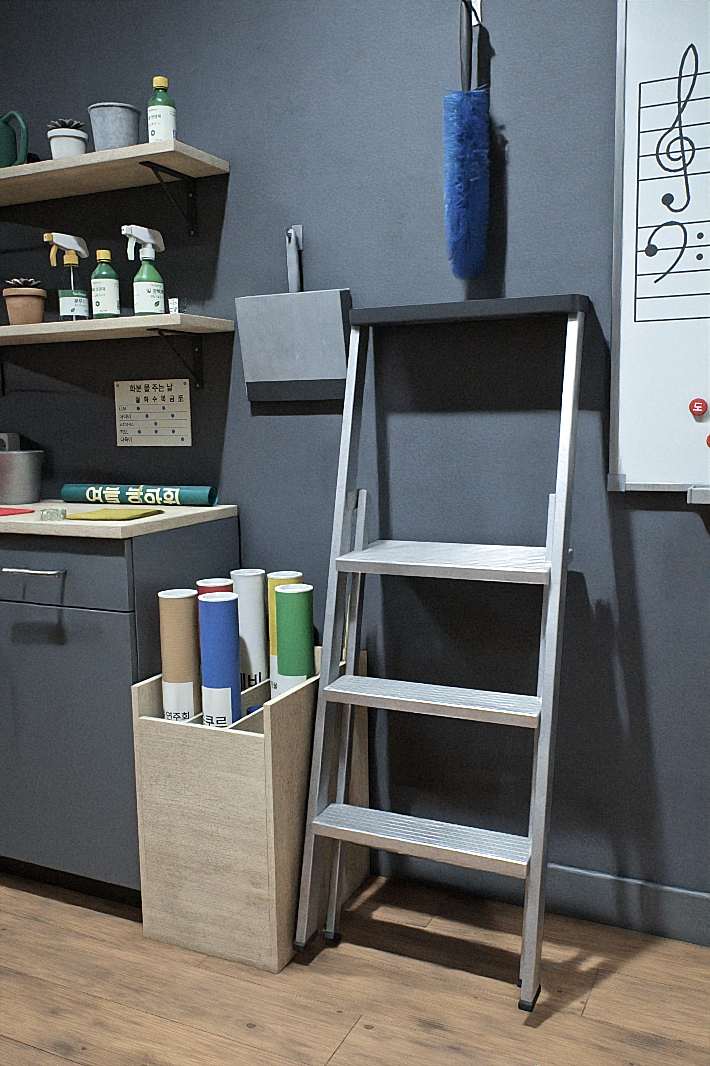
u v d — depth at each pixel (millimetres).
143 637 1801
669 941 1775
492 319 1774
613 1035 1512
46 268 2248
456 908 1905
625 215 1652
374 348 1909
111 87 2105
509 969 1695
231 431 2080
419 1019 1560
